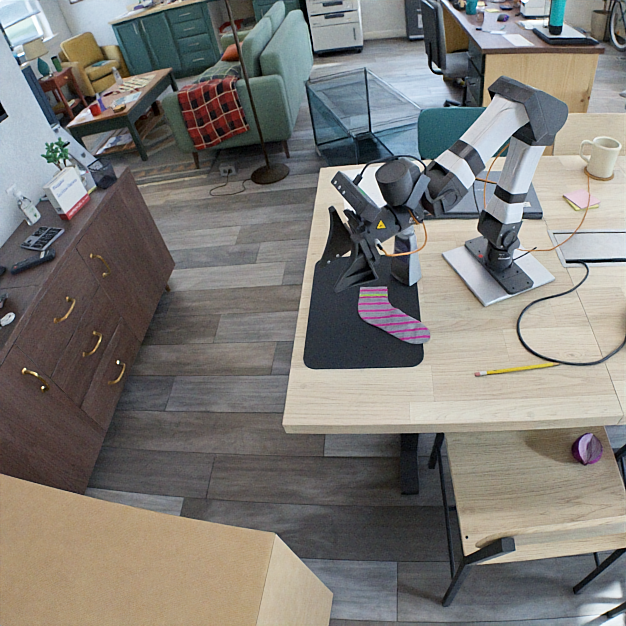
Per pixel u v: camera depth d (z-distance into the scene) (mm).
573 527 553
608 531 638
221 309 2120
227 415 1715
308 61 3696
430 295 975
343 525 1368
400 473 1456
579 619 1056
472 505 929
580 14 4376
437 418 775
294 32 3092
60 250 1400
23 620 595
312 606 940
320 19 4295
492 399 781
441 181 723
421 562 1252
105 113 3202
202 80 3035
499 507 915
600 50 1981
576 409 737
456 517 1326
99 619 592
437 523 1324
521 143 755
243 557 638
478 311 924
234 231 2542
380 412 802
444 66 2621
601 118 1345
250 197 2771
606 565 919
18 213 1631
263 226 2528
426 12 2538
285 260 2290
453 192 723
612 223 1048
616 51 3943
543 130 703
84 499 736
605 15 4023
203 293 2219
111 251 1659
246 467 1555
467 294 960
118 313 1701
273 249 2368
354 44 4480
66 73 4416
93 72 4623
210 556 645
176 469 1586
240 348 1936
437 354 867
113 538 681
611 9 3877
